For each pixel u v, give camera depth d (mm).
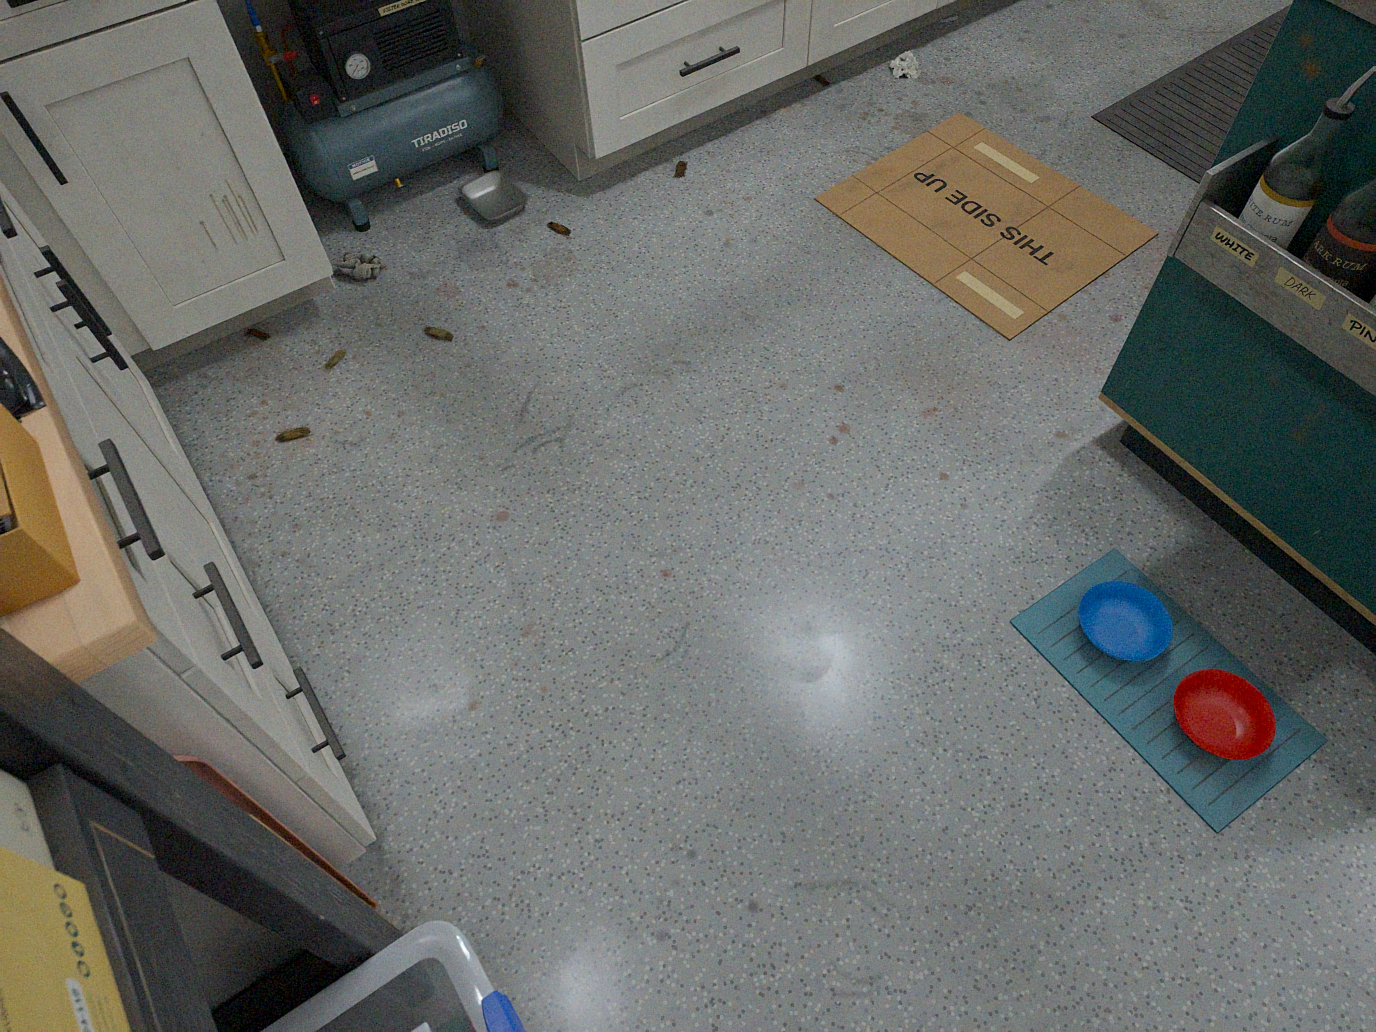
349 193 2242
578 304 2182
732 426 1983
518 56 2352
